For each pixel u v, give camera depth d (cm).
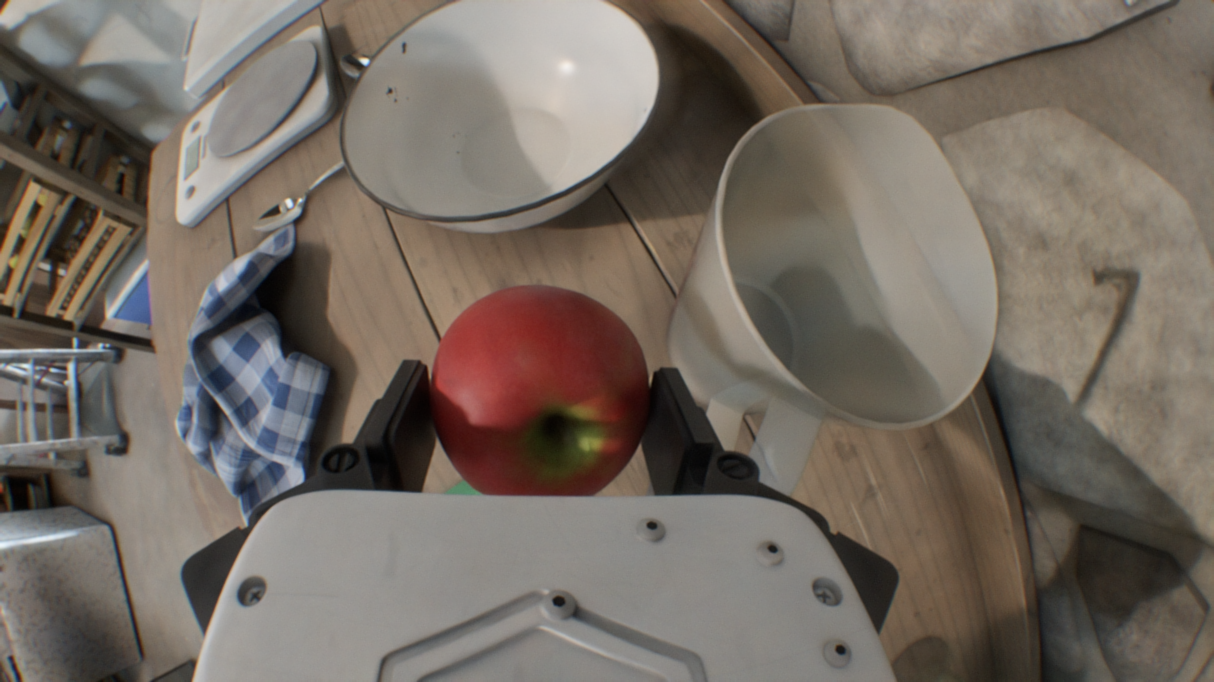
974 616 27.7
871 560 8.6
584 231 29.6
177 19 42.8
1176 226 6.0
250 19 36.0
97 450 112.6
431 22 22.5
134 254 81.1
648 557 5.9
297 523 5.4
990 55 11.4
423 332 29.0
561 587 5.3
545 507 6.5
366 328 29.0
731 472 10.1
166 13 38.1
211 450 25.6
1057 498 19.9
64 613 59.9
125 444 112.2
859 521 28.3
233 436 24.2
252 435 24.8
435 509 6.1
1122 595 12.7
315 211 29.7
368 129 23.4
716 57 28.8
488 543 5.7
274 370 25.7
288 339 28.9
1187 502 7.6
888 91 19.6
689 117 30.4
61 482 110.1
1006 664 25.0
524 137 29.8
